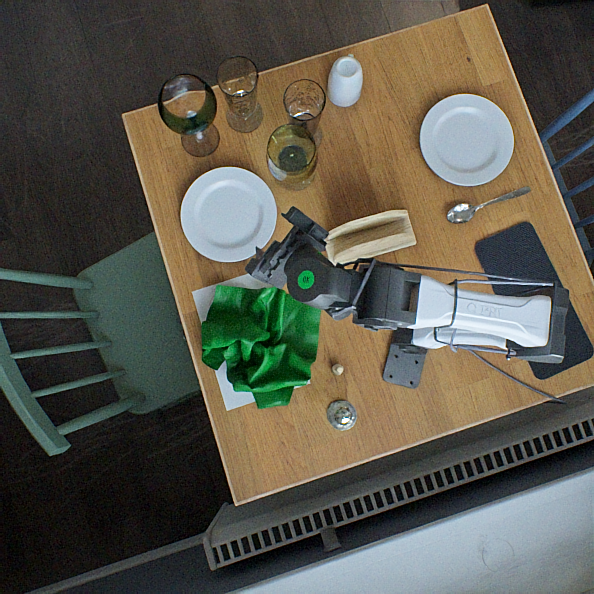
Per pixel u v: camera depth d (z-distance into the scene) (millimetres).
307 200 1326
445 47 1376
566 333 1287
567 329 1288
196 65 2153
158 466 1966
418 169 1337
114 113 2127
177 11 2180
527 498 1147
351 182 1332
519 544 1136
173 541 1935
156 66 2152
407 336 1134
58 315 1421
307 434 1258
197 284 1299
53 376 2003
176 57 2157
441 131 1342
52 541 1932
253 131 1346
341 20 2180
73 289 1585
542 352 876
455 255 1312
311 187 1330
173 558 1767
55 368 2006
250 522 1385
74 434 1978
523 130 1351
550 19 2187
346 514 1364
